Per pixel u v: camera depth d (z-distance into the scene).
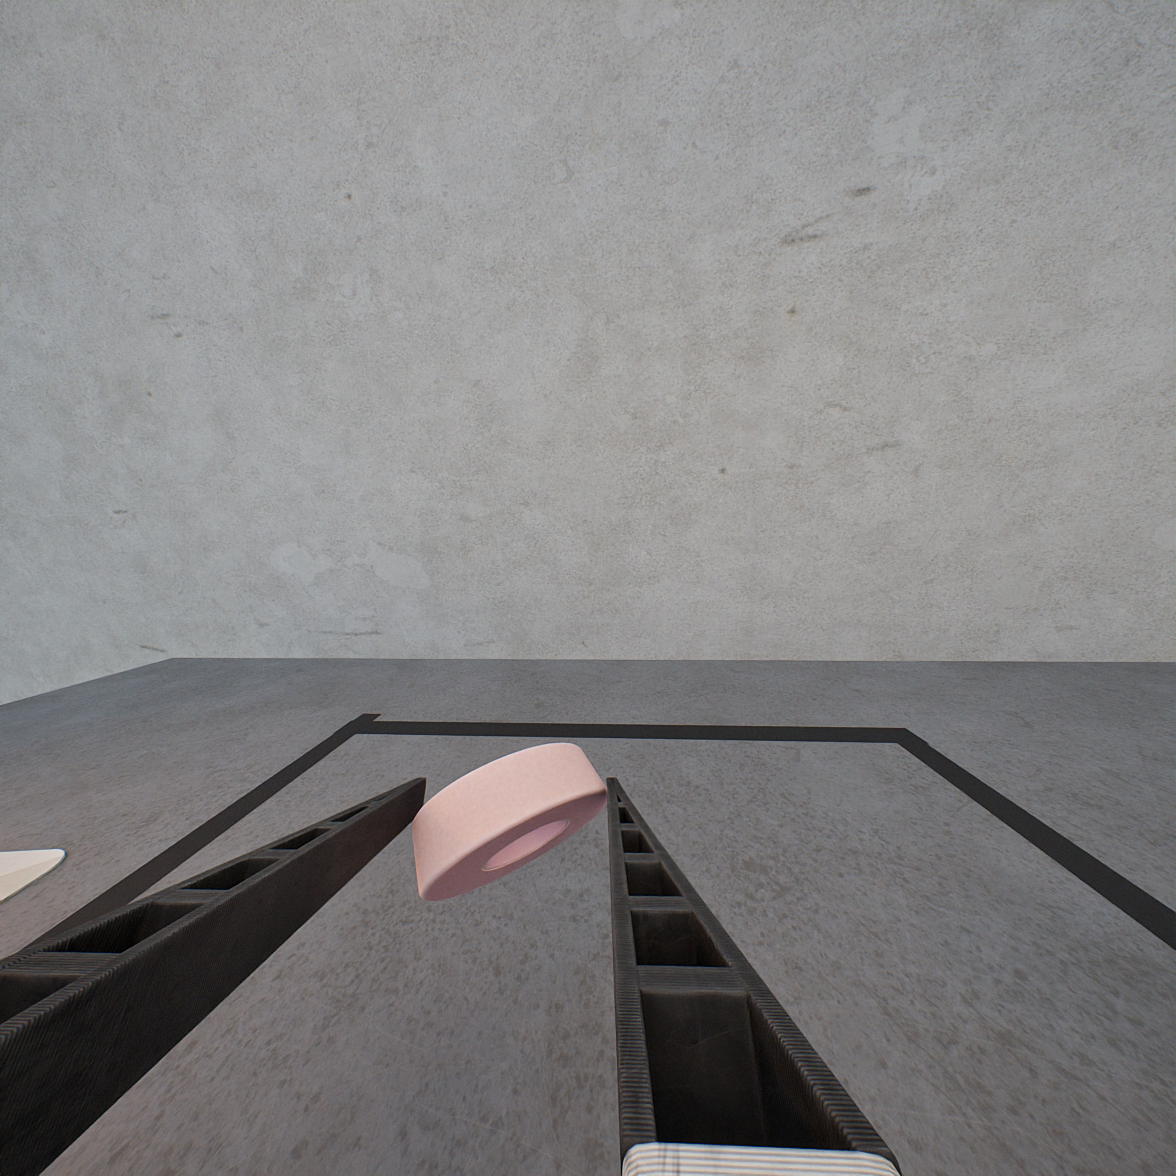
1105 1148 0.107
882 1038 0.131
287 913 0.069
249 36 0.485
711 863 0.203
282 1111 0.120
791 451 0.522
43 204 0.591
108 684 0.518
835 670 0.468
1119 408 0.453
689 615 0.615
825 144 0.427
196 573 0.757
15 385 0.697
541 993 0.148
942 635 0.561
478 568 0.652
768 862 0.202
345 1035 0.138
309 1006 0.147
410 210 0.513
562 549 0.618
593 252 0.493
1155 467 0.463
